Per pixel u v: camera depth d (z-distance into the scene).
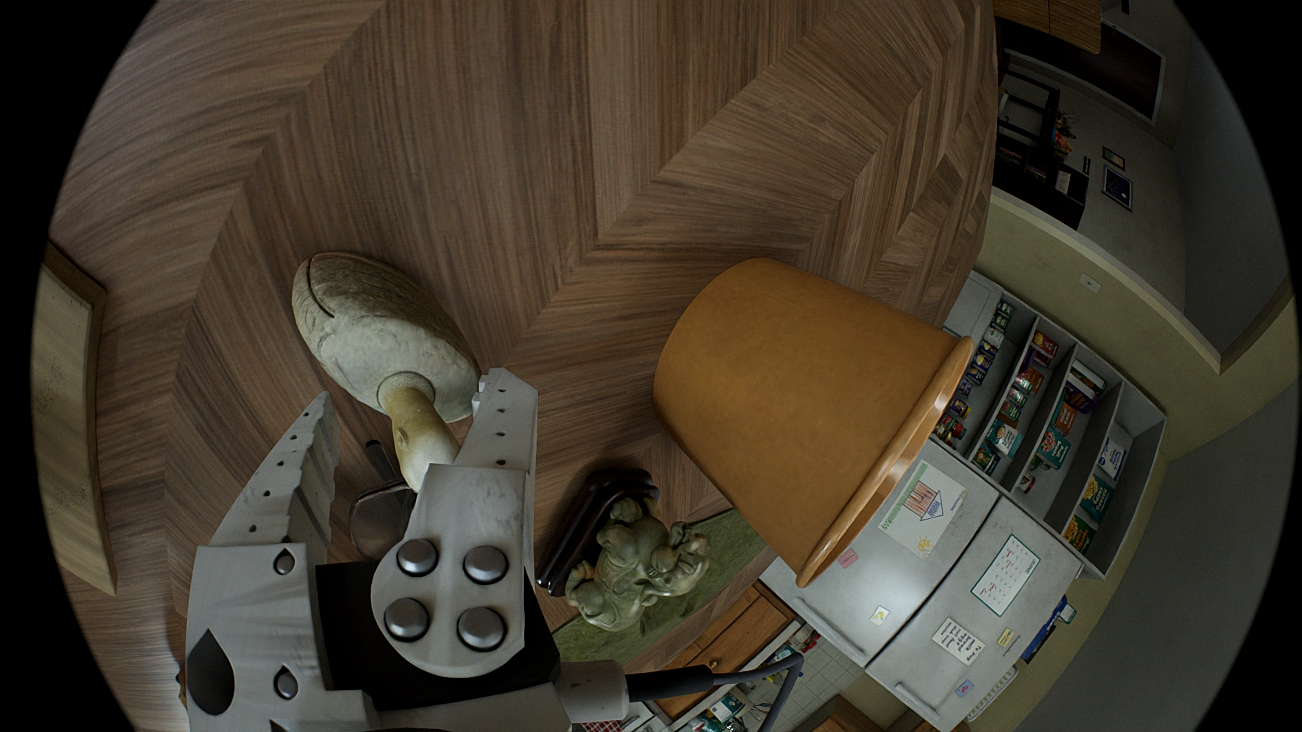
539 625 0.050
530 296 0.174
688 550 0.229
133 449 0.054
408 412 0.080
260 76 0.052
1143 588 0.727
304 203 0.090
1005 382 1.677
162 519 0.071
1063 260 1.140
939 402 0.265
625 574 0.245
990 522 1.040
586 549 0.262
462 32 0.092
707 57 0.155
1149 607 0.598
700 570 0.227
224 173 0.060
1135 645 0.545
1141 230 1.450
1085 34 0.694
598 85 0.136
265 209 0.079
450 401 0.101
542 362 0.197
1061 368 1.445
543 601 0.324
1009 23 1.988
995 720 1.084
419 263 0.132
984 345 1.721
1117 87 1.343
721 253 0.238
